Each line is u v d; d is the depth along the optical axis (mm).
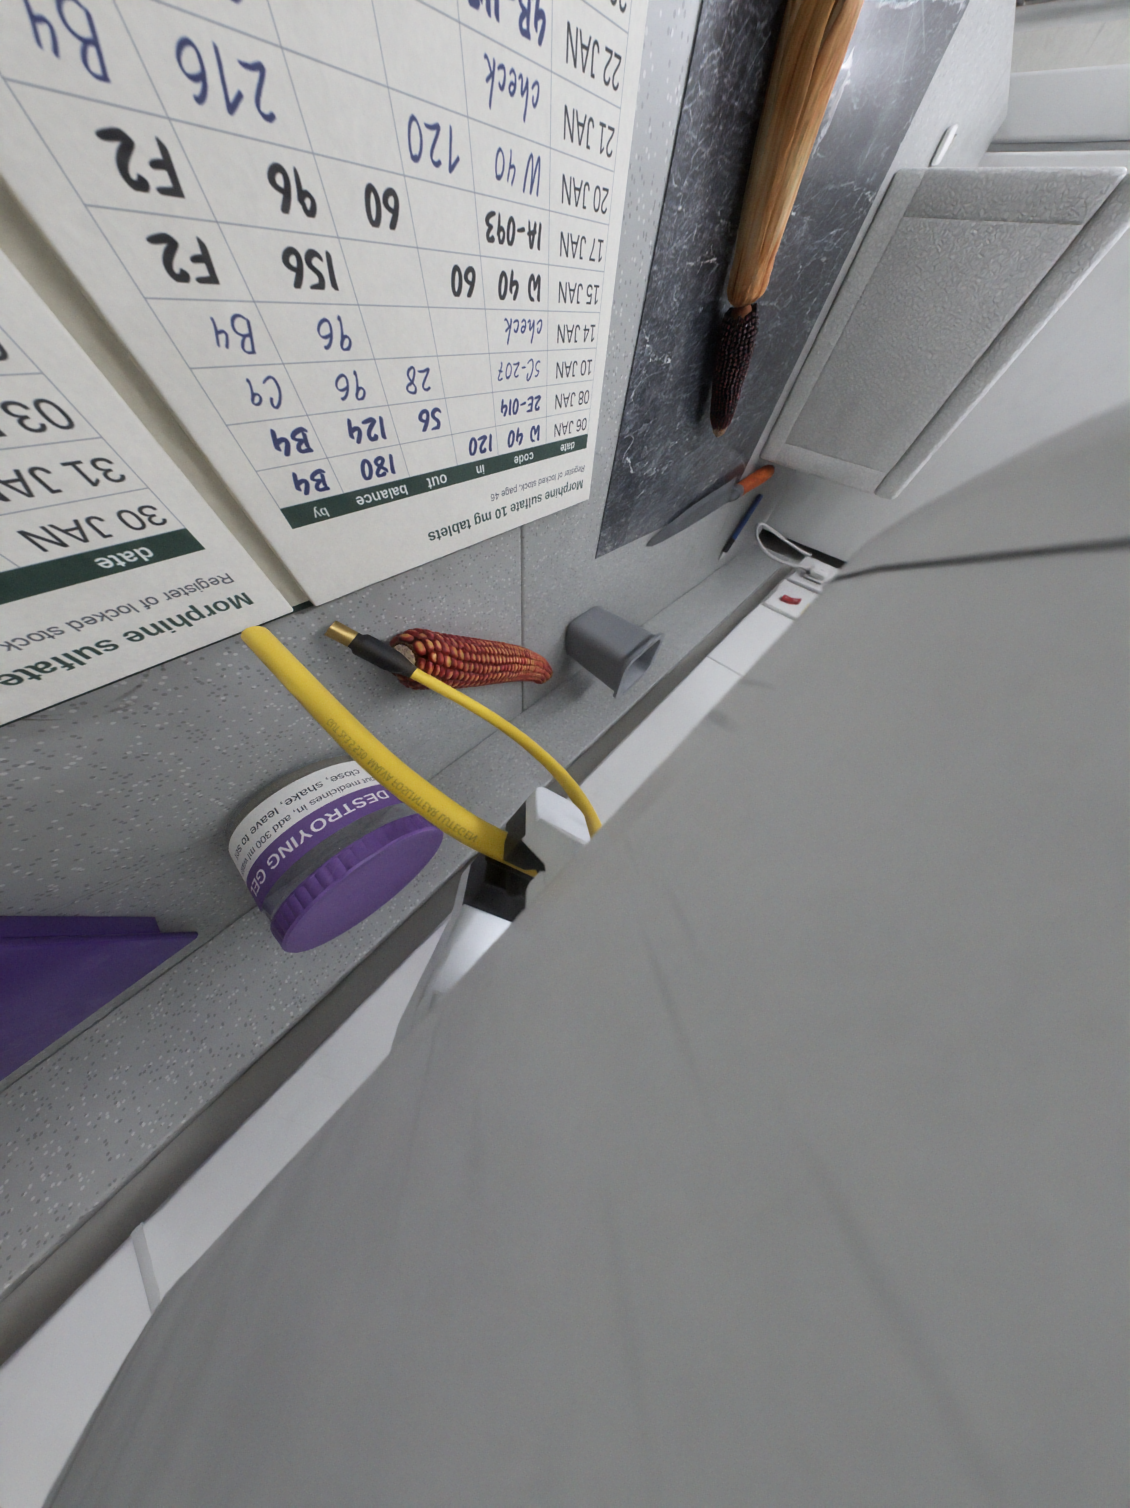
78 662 115
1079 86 405
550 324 158
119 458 96
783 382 415
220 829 212
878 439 422
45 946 160
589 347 179
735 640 565
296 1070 216
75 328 83
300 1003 250
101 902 184
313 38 79
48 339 79
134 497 102
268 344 101
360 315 112
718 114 168
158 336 88
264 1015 244
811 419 451
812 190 249
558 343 166
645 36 132
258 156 83
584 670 509
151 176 75
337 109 87
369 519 152
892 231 334
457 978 73
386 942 294
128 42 66
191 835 199
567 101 117
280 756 212
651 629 594
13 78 62
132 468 99
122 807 163
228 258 88
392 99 92
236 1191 185
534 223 130
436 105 97
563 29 106
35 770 132
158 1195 205
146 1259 170
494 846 87
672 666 539
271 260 93
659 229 182
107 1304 162
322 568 150
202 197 81
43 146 66
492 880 84
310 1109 206
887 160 294
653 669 528
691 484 401
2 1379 149
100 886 178
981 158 444
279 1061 244
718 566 757
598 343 182
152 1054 226
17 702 110
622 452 273
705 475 414
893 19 210
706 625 622
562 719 445
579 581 350
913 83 259
